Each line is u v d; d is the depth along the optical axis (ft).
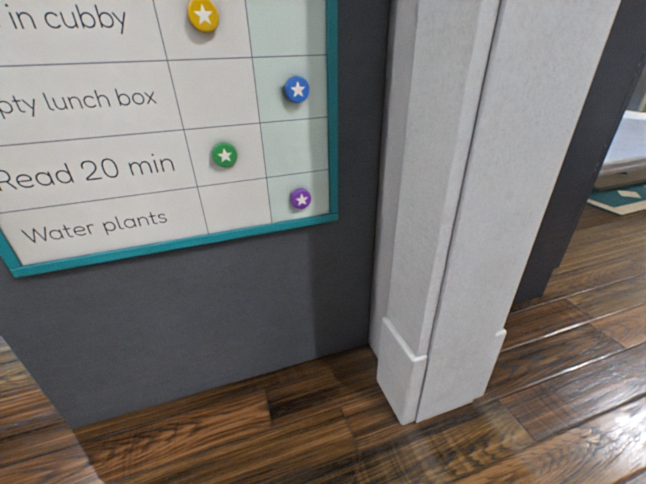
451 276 1.317
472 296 1.428
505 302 1.536
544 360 2.181
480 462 1.655
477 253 1.299
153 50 1.124
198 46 1.159
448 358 1.615
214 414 1.922
